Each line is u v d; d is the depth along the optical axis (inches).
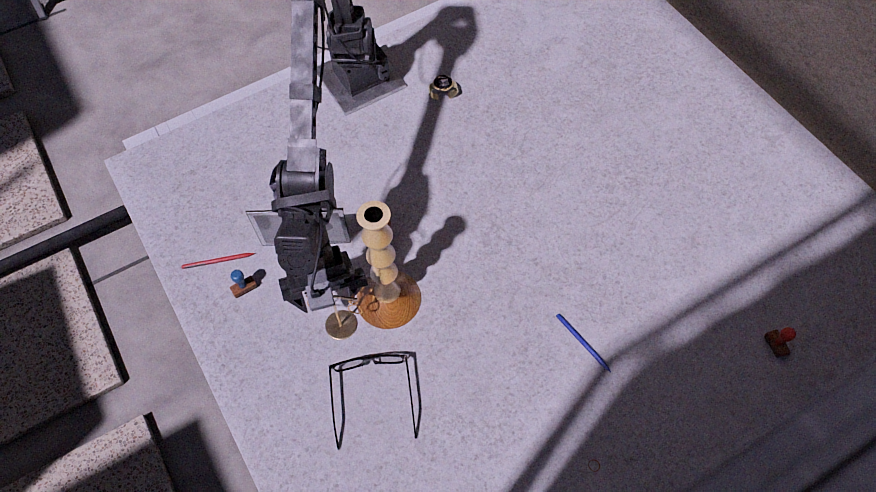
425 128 58.53
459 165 56.70
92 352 79.01
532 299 50.97
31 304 81.95
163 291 83.79
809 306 50.39
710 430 46.31
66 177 91.84
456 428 46.62
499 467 45.38
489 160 56.89
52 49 102.61
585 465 45.36
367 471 45.39
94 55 101.95
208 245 53.54
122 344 80.67
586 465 45.36
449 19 64.44
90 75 100.14
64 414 76.73
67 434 75.86
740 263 52.10
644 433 46.27
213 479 73.37
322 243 41.96
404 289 50.20
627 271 51.93
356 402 47.56
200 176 56.58
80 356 78.81
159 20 105.11
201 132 58.69
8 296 82.49
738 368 48.28
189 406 77.09
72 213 89.19
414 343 49.50
